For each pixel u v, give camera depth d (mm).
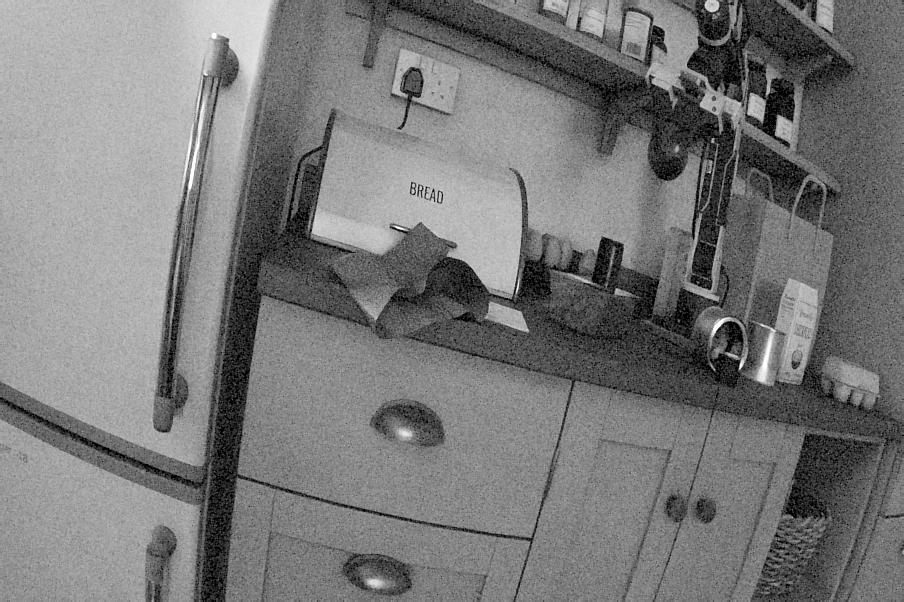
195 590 649
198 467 624
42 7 538
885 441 973
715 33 842
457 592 783
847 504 1030
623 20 1198
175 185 591
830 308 1265
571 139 1368
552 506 785
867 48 1207
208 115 535
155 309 598
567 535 795
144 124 578
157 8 568
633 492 818
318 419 715
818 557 1075
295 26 793
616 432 792
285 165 1094
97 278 582
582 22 1186
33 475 584
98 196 575
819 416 851
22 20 534
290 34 758
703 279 1157
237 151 600
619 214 1409
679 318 1139
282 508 718
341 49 1258
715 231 1099
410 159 994
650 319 1403
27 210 558
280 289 671
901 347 990
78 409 590
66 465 592
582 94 1340
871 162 1172
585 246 1400
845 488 1050
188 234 542
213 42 526
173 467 617
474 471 759
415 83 1231
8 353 566
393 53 1278
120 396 599
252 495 710
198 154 535
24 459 580
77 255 575
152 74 574
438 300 733
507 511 774
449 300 732
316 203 933
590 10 1176
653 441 806
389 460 737
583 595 823
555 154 1365
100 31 557
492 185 1026
